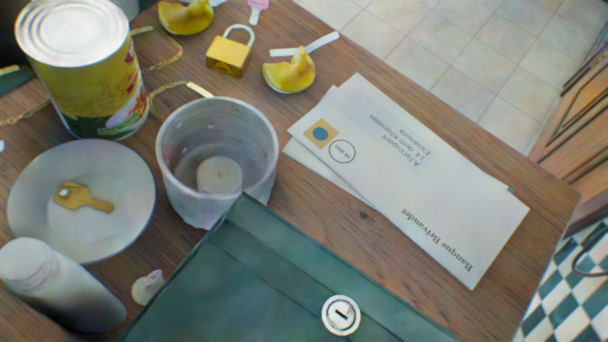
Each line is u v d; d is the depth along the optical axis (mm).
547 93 1723
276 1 525
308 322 280
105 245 352
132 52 361
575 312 600
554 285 708
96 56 330
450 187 438
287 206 407
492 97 1670
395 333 285
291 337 274
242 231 300
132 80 373
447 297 391
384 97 477
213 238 295
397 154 446
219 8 506
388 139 453
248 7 514
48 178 371
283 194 412
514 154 474
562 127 1364
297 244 302
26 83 425
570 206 454
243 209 308
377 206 416
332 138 443
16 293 241
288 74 450
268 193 381
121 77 356
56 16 341
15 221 343
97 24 344
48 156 371
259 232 302
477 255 408
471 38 1800
